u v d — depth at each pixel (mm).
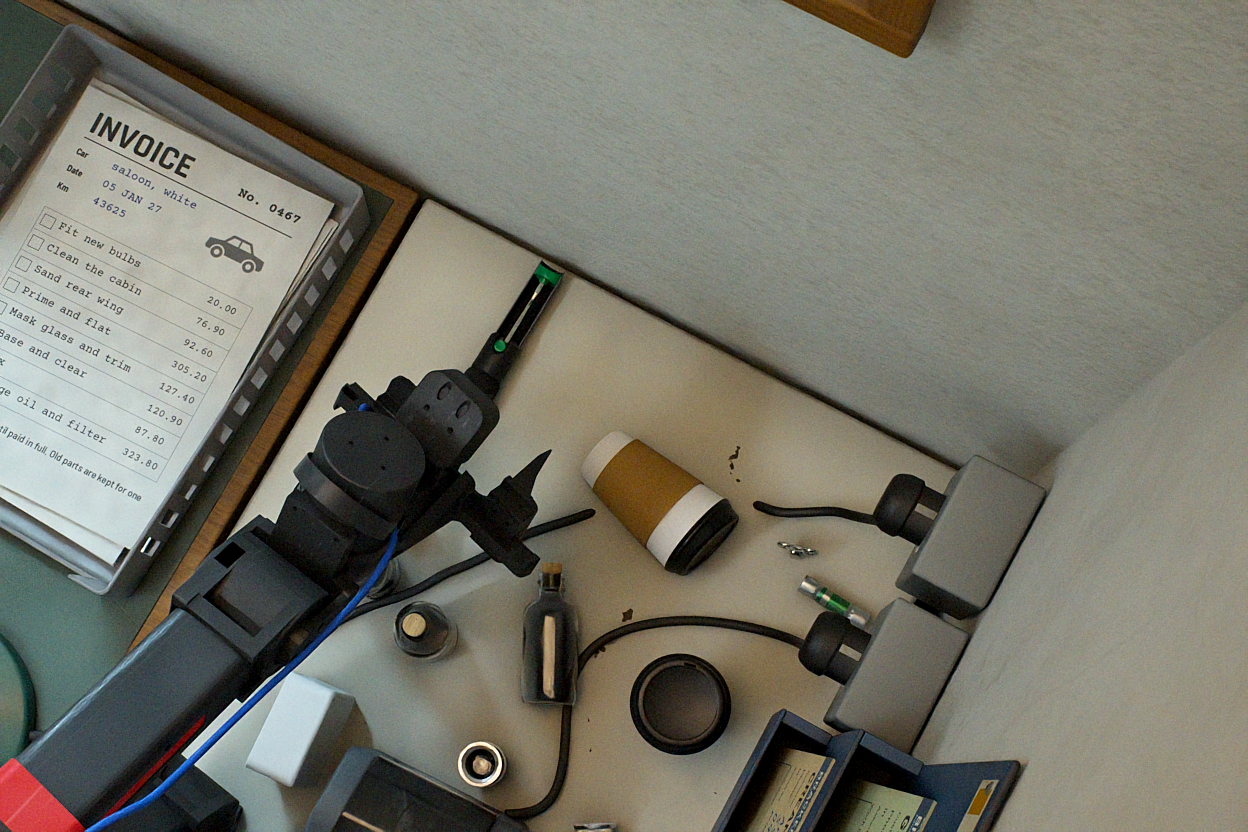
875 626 1133
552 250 1348
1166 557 674
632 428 1326
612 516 1316
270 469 1339
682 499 1254
